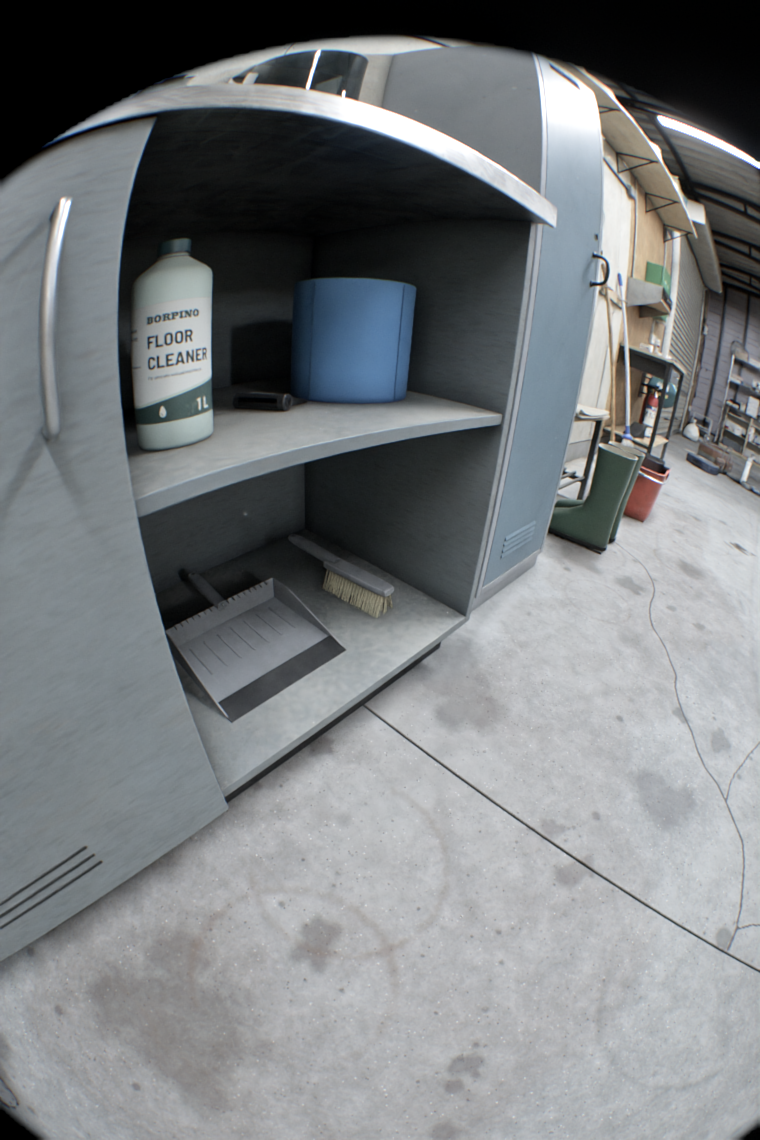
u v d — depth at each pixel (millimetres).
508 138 365
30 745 273
